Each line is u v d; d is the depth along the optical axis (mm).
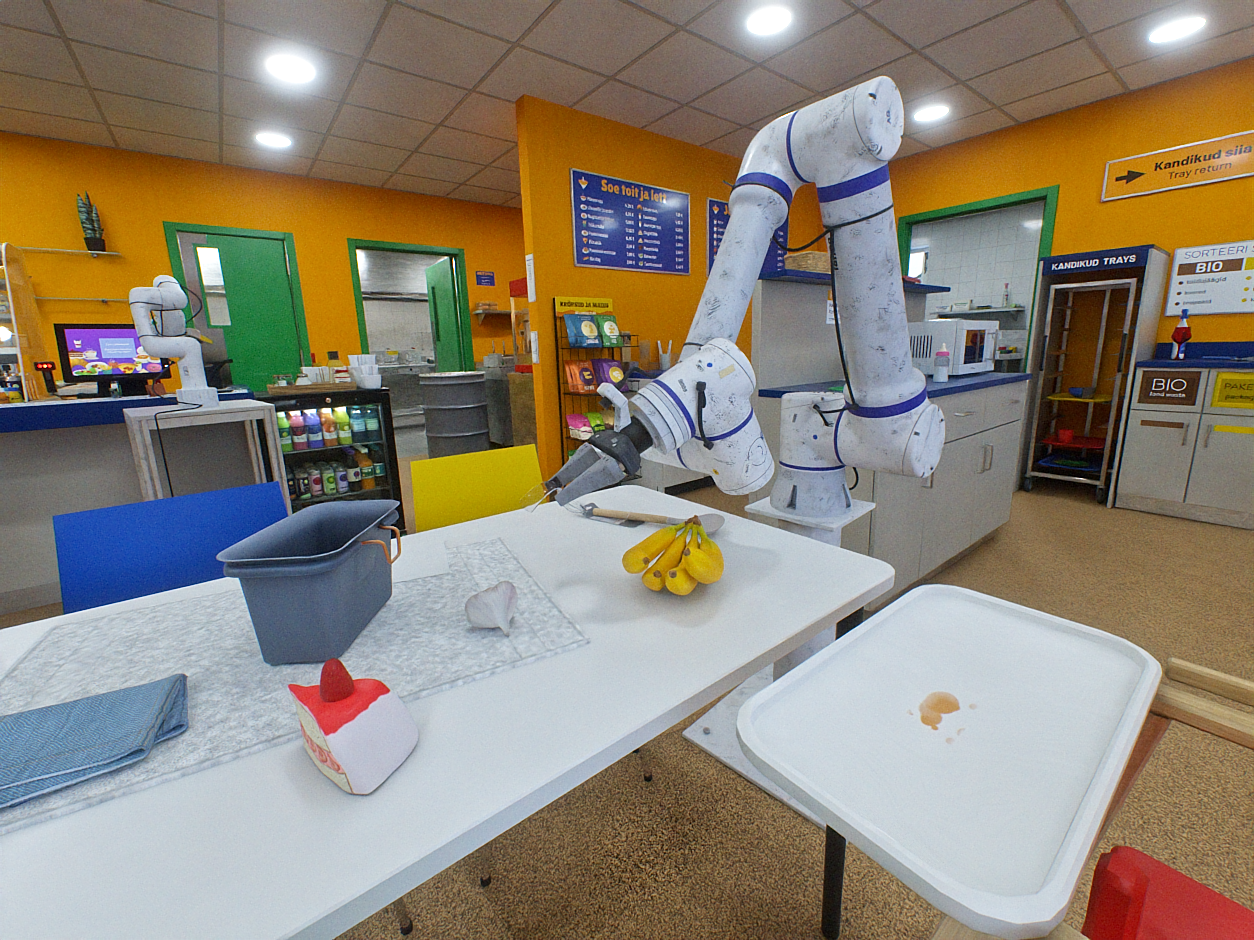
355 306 4924
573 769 447
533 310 3478
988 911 303
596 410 3844
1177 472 3019
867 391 1047
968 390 2149
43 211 3645
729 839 1160
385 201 4955
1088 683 515
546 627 660
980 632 610
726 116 3573
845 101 813
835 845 914
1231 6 2497
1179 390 2978
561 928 991
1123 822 1174
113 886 353
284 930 324
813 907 1016
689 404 700
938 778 409
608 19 2475
